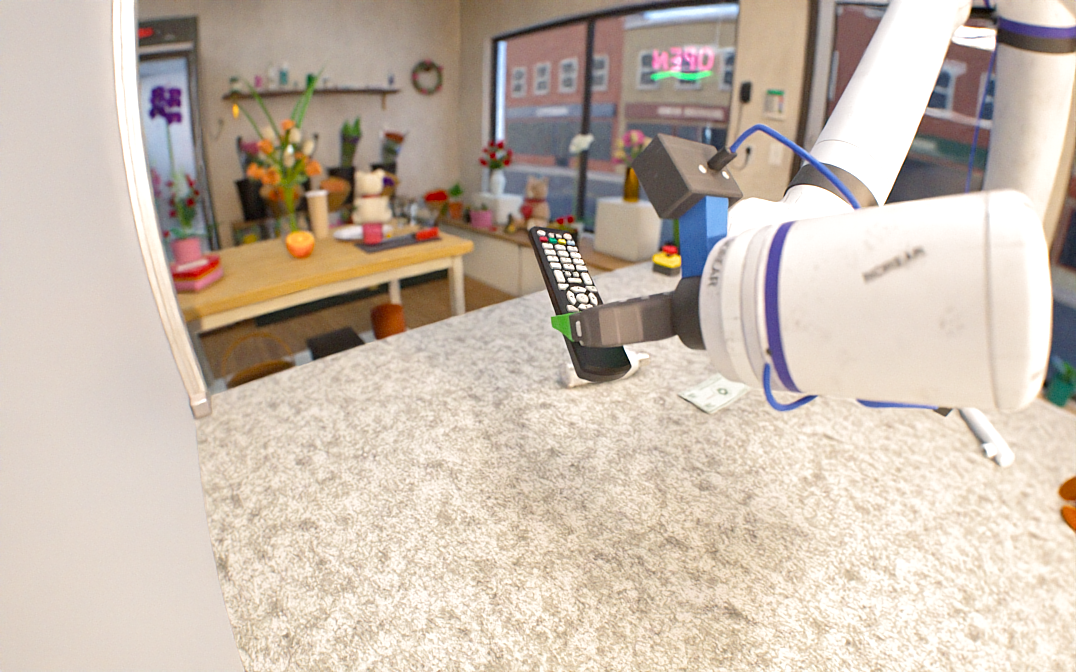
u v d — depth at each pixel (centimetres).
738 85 194.5
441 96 360.3
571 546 38.4
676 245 236.8
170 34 146.8
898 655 24.4
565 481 46.6
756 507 42.7
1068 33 20.8
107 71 26.6
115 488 16.6
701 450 51.9
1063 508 33.2
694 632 29.8
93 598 9.8
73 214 18.5
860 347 15.2
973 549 32.5
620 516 42.0
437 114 365.3
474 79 348.8
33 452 9.5
